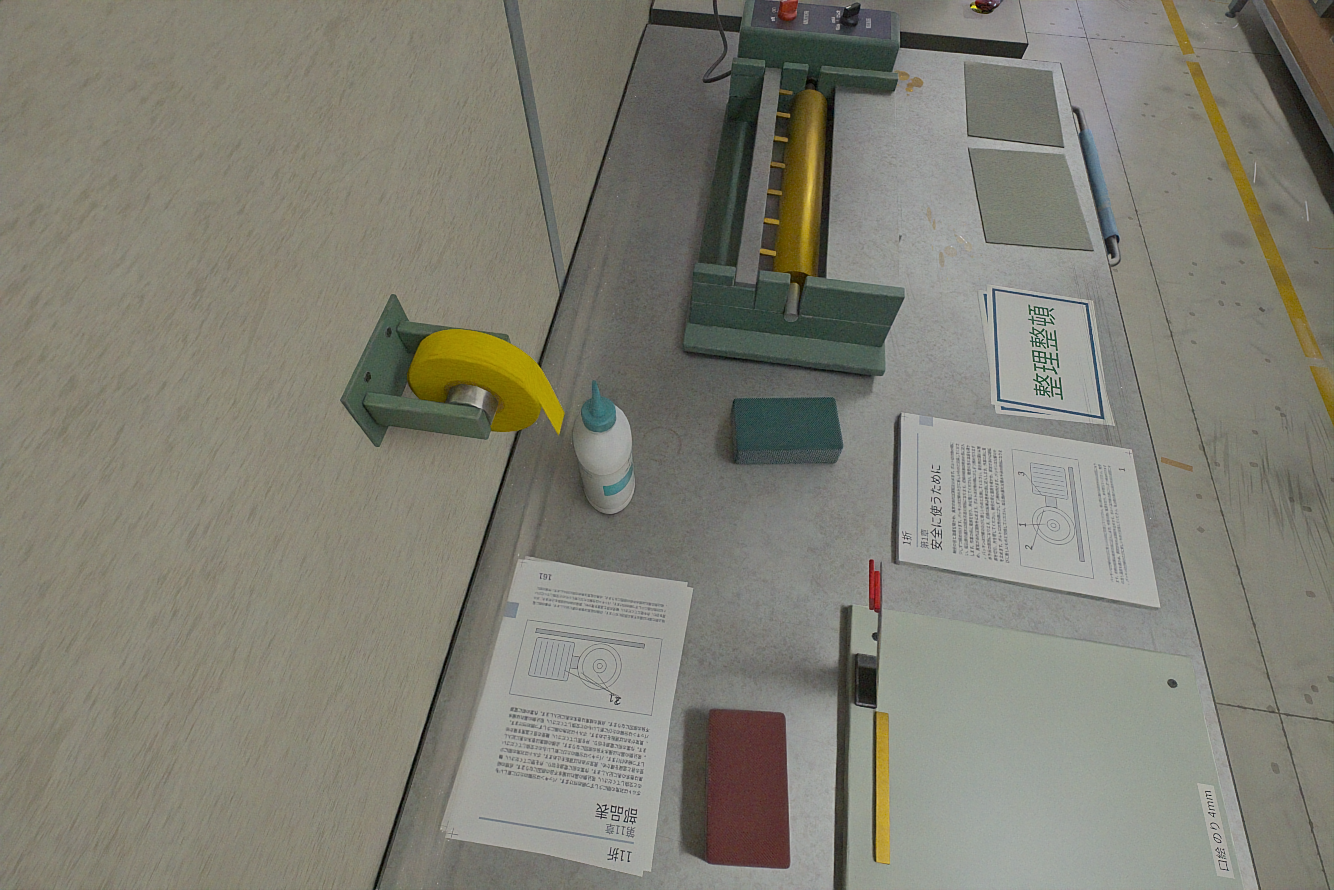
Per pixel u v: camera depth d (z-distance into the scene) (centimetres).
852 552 71.6
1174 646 66.9
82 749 27.0
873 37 94.4
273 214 33.6
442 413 43.2
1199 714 62.2
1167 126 244.6
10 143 21.3
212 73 28.7
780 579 70.1
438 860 57.4
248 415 33.9
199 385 30.4
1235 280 206.5
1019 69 116.1
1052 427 79.7
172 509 29.9
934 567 69.9
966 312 88.6
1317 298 203.0
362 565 47.5
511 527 72.8
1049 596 69.3
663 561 71.0
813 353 81.8
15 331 22.3
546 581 69.7
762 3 98.7
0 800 24.0
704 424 79.6
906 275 91.9
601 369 83.5
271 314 34.5
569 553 71.4
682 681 64.9
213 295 30.5
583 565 70.7
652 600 68.8
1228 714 143.2
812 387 82.4
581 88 87.2
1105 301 89.7
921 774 59.5
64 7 22.4
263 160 32.4
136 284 26.5
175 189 27.7
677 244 94.6
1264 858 130.1
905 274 92.0
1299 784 136.6
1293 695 145.3
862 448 78.1
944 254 93.9
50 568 24.6
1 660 23.3
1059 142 106.2
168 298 28.1
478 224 59.7
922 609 68.6
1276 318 198.9
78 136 23.4
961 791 58.8
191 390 30.0
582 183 94.7
